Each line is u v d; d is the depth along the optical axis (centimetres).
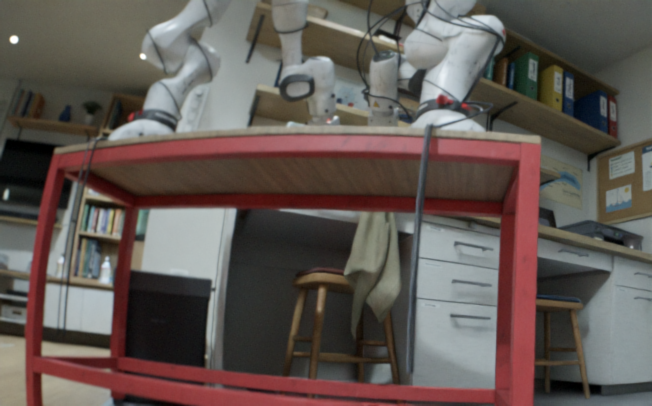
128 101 252.2
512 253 111.2
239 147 67.5
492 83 226.2
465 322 168.7
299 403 65.6
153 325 97.7
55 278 196.0
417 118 92.0
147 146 62.7
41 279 54.3
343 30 169.1
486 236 178.1
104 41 186.7
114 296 86.0
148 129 73.3
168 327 101.1
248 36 158.3
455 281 162.2
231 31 155.1
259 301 168.0
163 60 76.2
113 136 65.9
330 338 189.5
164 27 72.3
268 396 64.6
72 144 226.6
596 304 235.8
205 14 78.6
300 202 101.6
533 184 77.8
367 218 136.1
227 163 79.1
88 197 227.3
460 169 91.0
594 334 234.7
